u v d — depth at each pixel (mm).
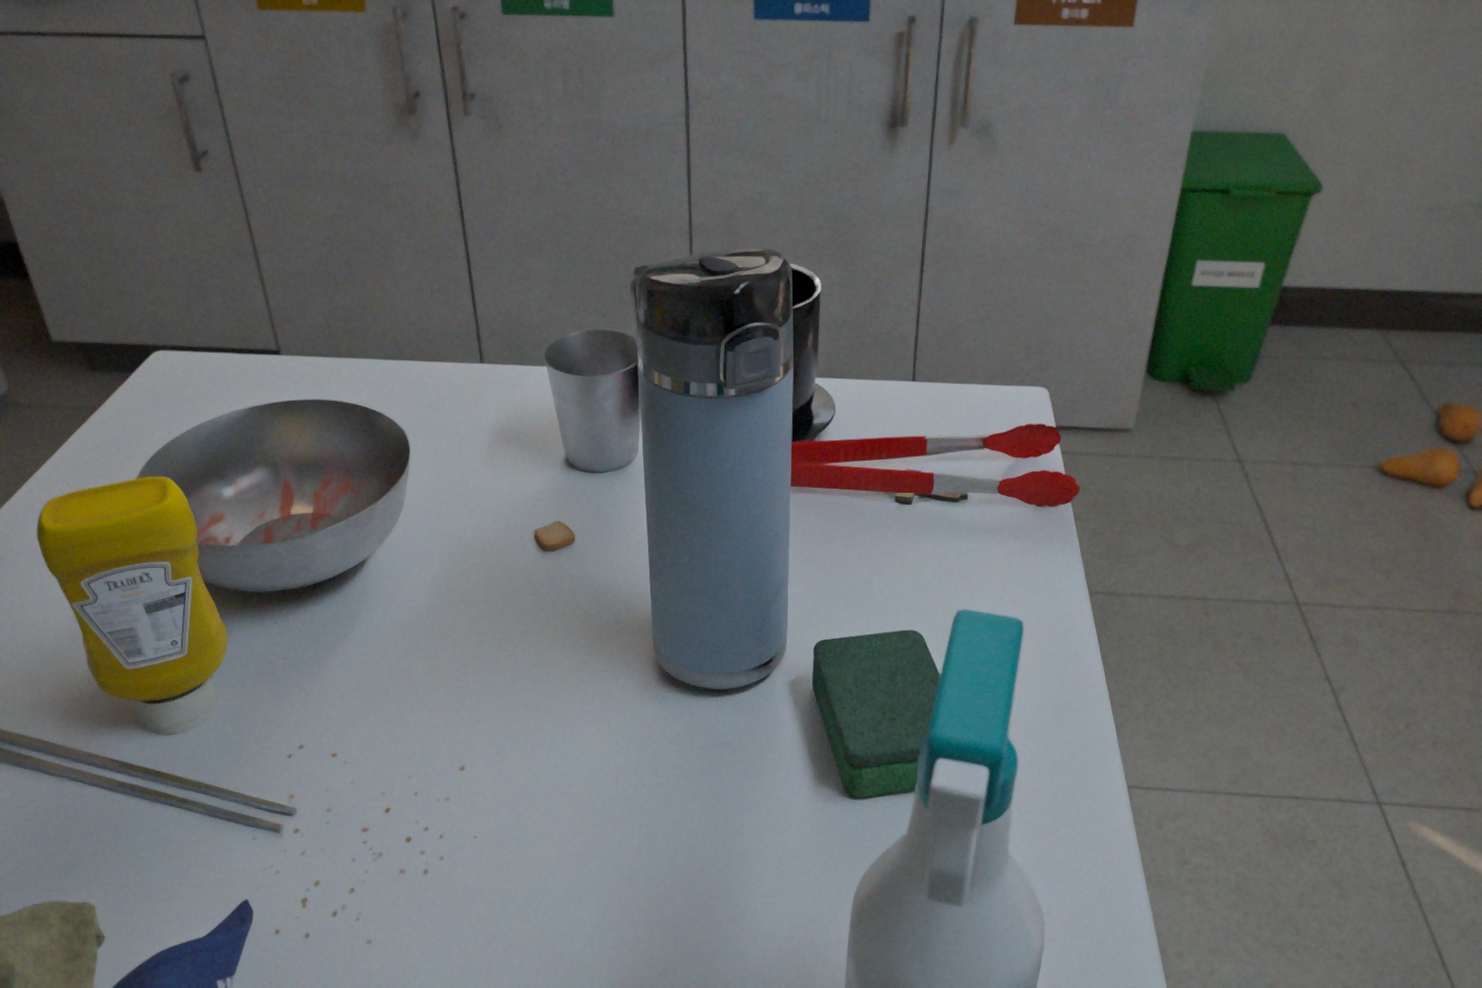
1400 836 1601
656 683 758
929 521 890
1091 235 2163
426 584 835
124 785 689
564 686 756
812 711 738
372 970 600
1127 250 2172
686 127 2129
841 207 2177
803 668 768
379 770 702
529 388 1043
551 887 638
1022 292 2233
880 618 805
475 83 2114
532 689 754
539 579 839
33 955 584
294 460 902
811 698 747
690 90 2088
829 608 813
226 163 2235
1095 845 658
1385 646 1892
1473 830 1609
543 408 1017
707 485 662
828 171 2143
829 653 731
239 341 2438
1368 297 2673
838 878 641
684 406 639
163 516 656
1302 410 2442
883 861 497
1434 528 2131
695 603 708
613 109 2118
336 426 895
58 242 2354
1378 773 1687
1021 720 731
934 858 417
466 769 703
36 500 916
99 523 645
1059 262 2196
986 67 2024
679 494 671
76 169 2268
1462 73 2411
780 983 593
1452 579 2020
